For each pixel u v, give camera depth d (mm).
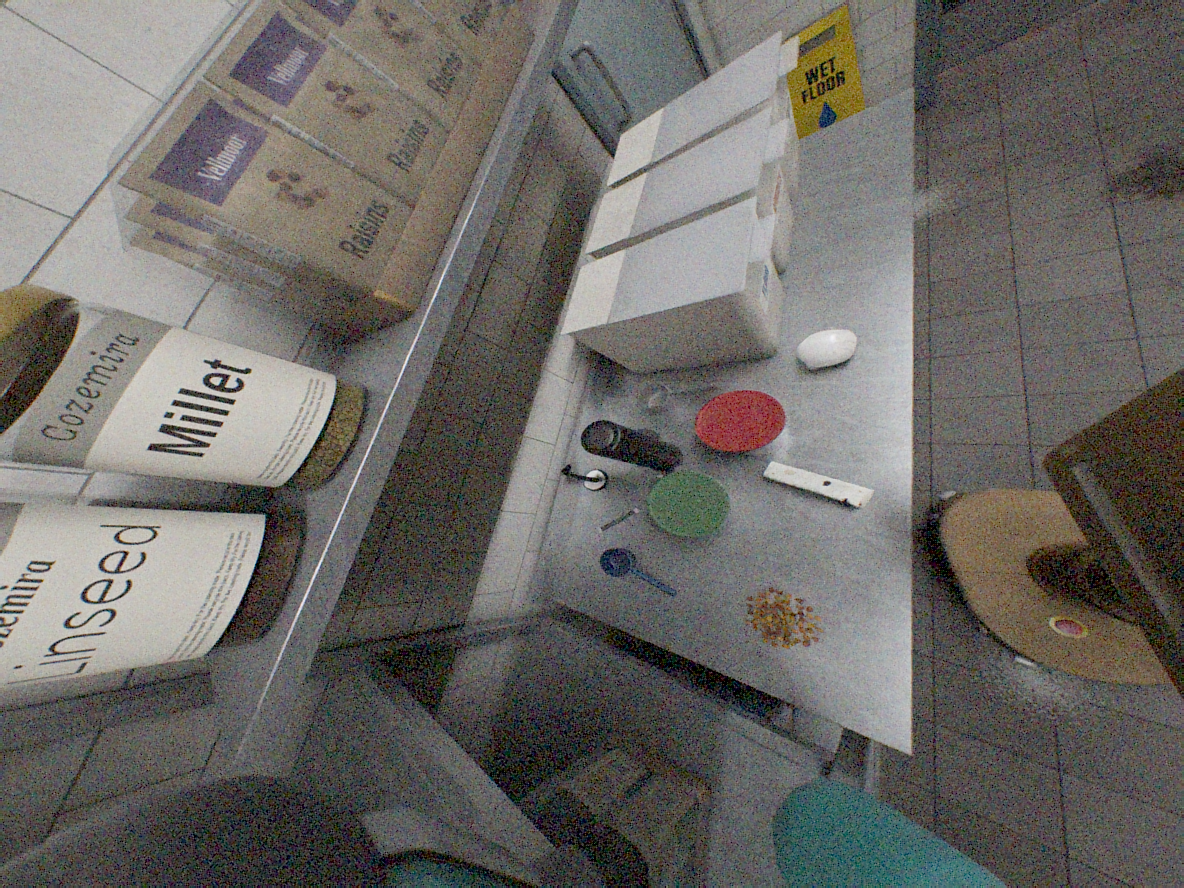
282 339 457
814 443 587
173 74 386
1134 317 1000
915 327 1309
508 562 725
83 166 344
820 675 481
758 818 440
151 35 375
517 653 745
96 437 220
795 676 496
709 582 607
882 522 499
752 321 569
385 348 375
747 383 696
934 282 1324
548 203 798
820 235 715
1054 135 1265
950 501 992
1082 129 1223
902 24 1348
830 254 688
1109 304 1038
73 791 344
